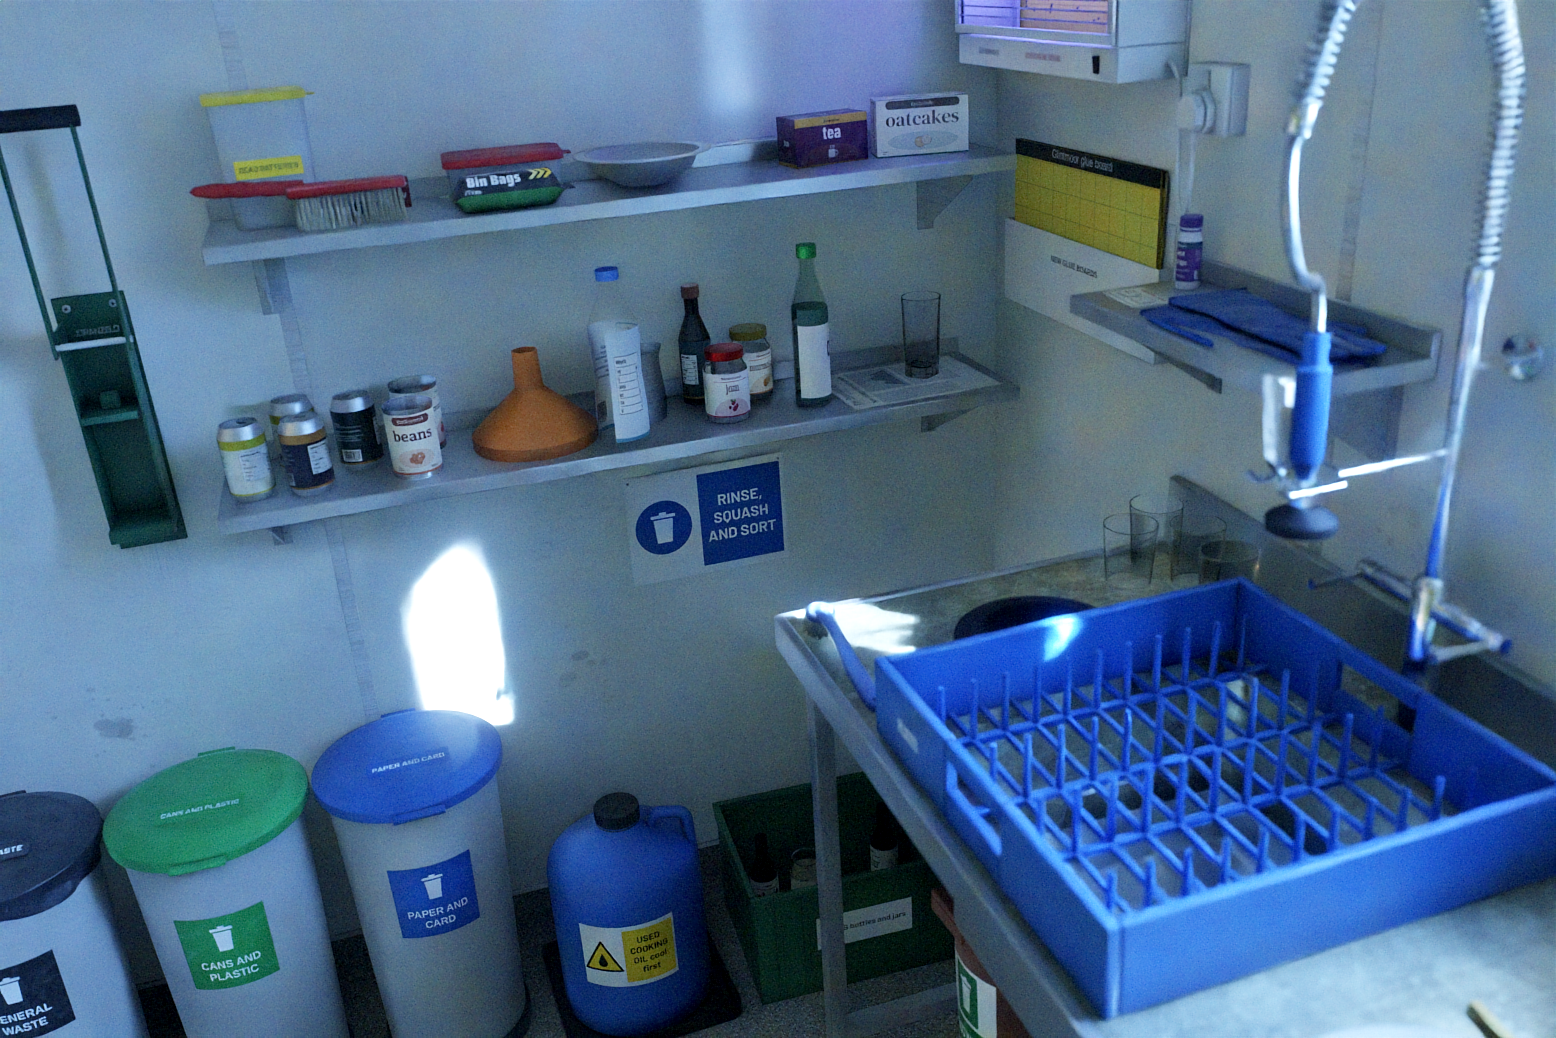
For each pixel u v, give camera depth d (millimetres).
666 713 2551
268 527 1930
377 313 2111
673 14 2087
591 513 2351
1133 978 1122
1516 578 1407
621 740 2541
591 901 2237
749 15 2124
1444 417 1463
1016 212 2276
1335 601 1662
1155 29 1747
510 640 2392
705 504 2410
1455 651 1328
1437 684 1453
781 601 2540
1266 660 1627
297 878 2120
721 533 2442
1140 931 1104
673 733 2572
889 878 2374
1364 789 1473
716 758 2625
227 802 2055
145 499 2096
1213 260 1796
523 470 2021
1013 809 1249
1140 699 1577
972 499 2592
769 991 2398
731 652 2547
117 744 2234
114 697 2203
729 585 2492
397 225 1855
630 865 2259
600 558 2389
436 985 2218
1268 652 1620
